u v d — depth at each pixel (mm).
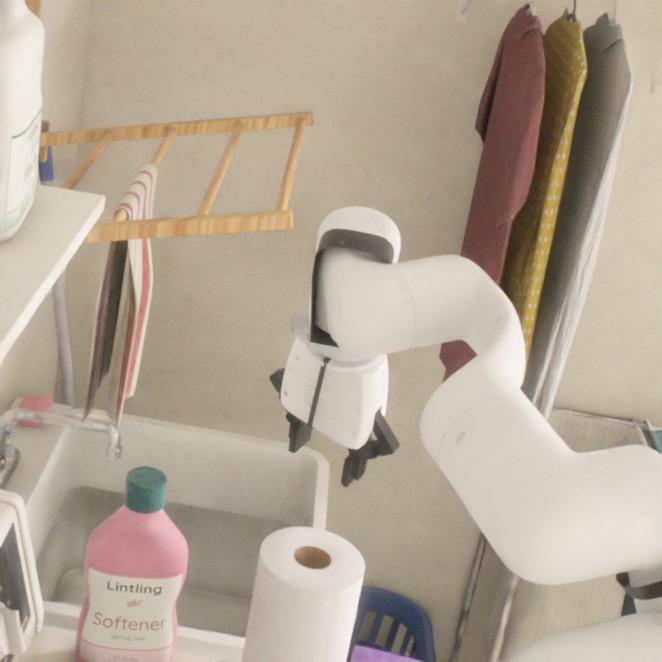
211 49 2477
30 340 2428
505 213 1970
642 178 2471
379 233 1072
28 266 1192
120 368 1701
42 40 1252
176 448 2217
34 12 1956
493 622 2651
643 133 2440
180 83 2507
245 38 2462
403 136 2494
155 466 2231
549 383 2065
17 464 2013
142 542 1449
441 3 2397
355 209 1099
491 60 2424
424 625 2723
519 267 2163
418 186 2526
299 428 1255
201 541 2264
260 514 2237
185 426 2219
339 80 2470
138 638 1488
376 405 1169
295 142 1821
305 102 2492
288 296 2639
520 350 963
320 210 2566
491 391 892
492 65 2427
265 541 1438
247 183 2564
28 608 1535
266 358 2694
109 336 1820
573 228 2074
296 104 2496
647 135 2441
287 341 2675
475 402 886
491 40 2411
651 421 2646
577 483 817
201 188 2578
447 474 893
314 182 2547
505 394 891
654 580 849
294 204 2568
